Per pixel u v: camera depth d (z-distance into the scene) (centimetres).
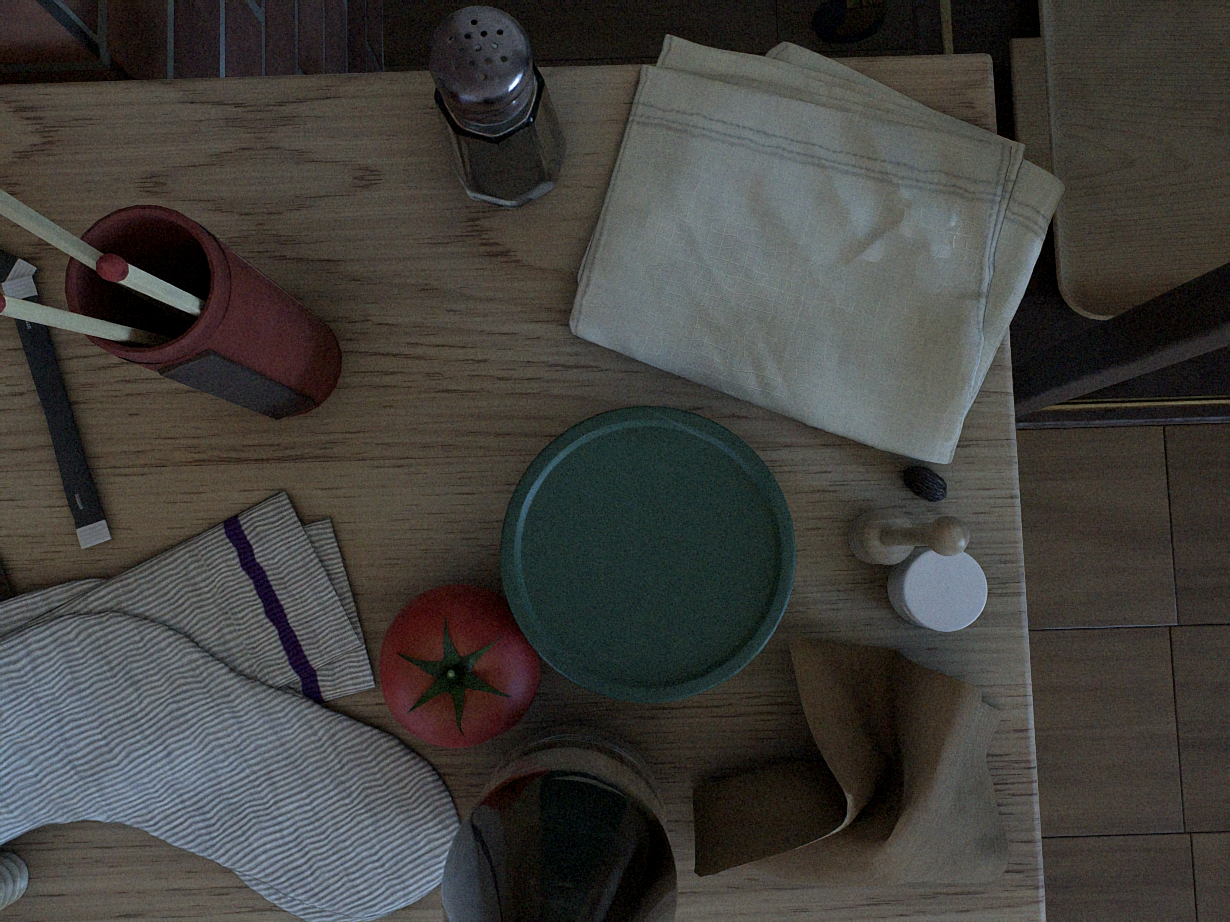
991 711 42.7
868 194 44.4
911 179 44.4
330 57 90.0
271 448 44.4
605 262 43.9
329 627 43.3
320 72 86.7
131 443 44.5
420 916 42.8
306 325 39.7
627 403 44.5
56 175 45.4
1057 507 108.0
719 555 38.0
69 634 42.6
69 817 42.7
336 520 44.2
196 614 43.1
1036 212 44.7
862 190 44.4
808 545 44.0
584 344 44.7
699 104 44.9
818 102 44.8
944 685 38.9
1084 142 81.0
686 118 44.8
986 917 42.8
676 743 43.4
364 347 44.8
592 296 43.6
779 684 43.6
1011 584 43.9
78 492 43.6
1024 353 80.0
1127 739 106.1
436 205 45.3
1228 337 45.9
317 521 44.0
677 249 44.2
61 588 43.4
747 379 43.3
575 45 112.2
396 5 112.6
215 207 45.3
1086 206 80.5
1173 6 81.8
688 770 43.3
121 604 43.1
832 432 43.9
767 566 37.9
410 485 44.3
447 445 44.4
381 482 44.3
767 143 44.6
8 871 41.8
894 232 44.2
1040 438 108.6
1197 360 79.9
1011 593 43.8
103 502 44.3
